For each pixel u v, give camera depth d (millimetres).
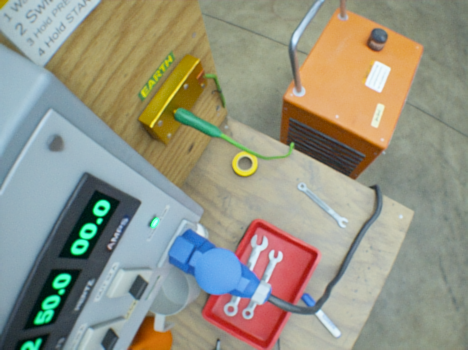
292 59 849
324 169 793
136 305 406
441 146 1713
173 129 521
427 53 1914
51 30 239
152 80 441
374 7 2033
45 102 138
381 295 1479
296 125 1132
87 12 268
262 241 739
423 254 1534
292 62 862
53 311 205
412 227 1579
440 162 1684
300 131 1161
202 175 792
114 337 311
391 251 729
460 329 1403
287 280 712
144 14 351
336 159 1219
